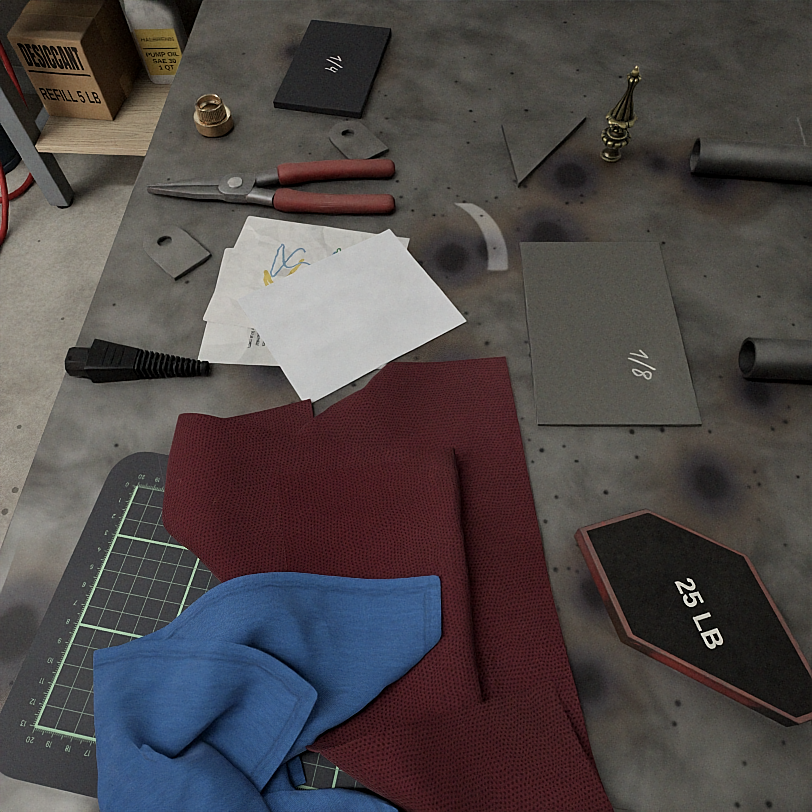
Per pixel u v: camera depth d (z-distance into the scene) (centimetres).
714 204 51.5
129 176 183.6
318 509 38.3
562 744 32.5
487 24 63.3
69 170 185.0
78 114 163.9
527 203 51.7
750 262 48.6
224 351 45.0
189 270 48.4
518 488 39.8
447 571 36.1
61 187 172.6
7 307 161.6
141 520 38.9
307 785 32.2
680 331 45.6
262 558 36.4
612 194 52.1
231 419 42.3
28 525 39.1
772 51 60.9
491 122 56.4
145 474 40.4
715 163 51.4
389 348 44.9
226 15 64.3
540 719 33.2
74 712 33.9
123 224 50.9
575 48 61.3
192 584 37.1
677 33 62.3
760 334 45.4
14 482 139.0
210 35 62.8
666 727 33.6
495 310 46.6
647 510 37.7
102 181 182.8
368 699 33.0
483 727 32.4
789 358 41.7
